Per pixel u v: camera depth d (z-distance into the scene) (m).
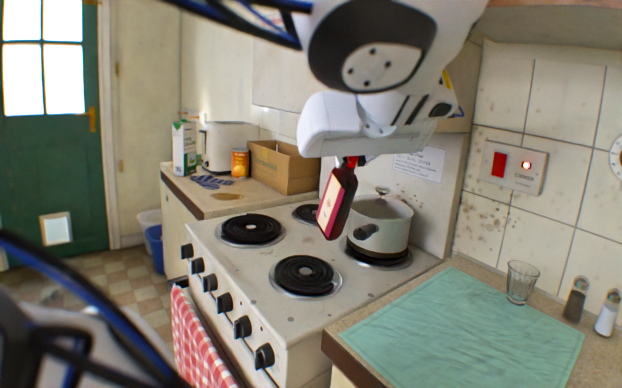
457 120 0.752
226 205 1.065
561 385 0.446
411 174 0.922
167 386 0.182
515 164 0.706
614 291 0.540
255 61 0.945
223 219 0.991
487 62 0.769
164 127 2.713
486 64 0.771
